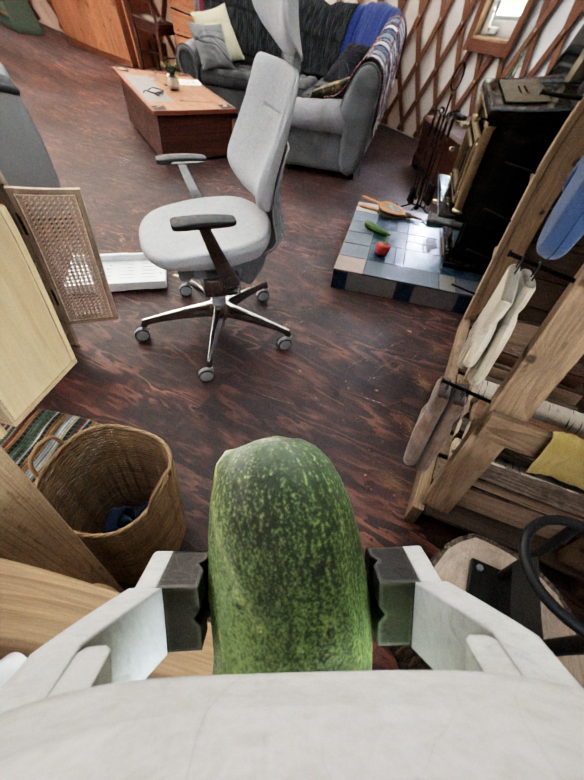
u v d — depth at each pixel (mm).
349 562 90
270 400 1664
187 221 1212
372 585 104
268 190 1344
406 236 2544
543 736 53
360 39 4253
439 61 4083
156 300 2077
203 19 4339
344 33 4304
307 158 3407
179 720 52
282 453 93
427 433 996
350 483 1425
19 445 1416
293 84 1152
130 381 1676
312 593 83
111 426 1040
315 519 87
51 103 4218
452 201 2087
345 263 2251
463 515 1256
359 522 1327
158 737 51
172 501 1036
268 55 1336
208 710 53
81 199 1346
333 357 1882
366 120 3052
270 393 1692
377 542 1286
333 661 83
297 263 2450
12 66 4676
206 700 54
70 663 70
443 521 1252
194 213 1625
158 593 89
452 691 56
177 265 1403
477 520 1247
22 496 566
